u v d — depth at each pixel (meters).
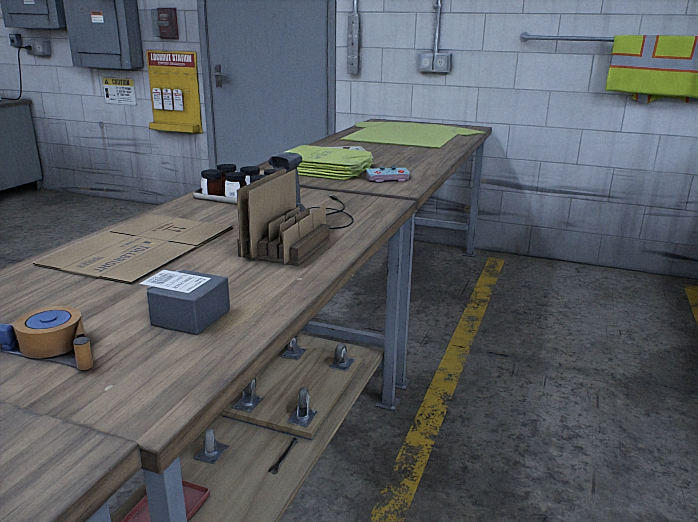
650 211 3.419
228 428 1.787
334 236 1.668
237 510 1.488
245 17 3.898
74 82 4.571
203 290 1.142
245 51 3.981
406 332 2.313
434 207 3.878
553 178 3.548
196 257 1.504
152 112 4.410
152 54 4.228
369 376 2.072
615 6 3.134
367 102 3.795
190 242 1.584
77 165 4.851
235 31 3.957
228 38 3.993
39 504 0.679
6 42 4.674
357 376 2.061
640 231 3.476
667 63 3.061
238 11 3.901
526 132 3.512
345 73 3.781
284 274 1.411
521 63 3.392
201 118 4.277
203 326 1.144
